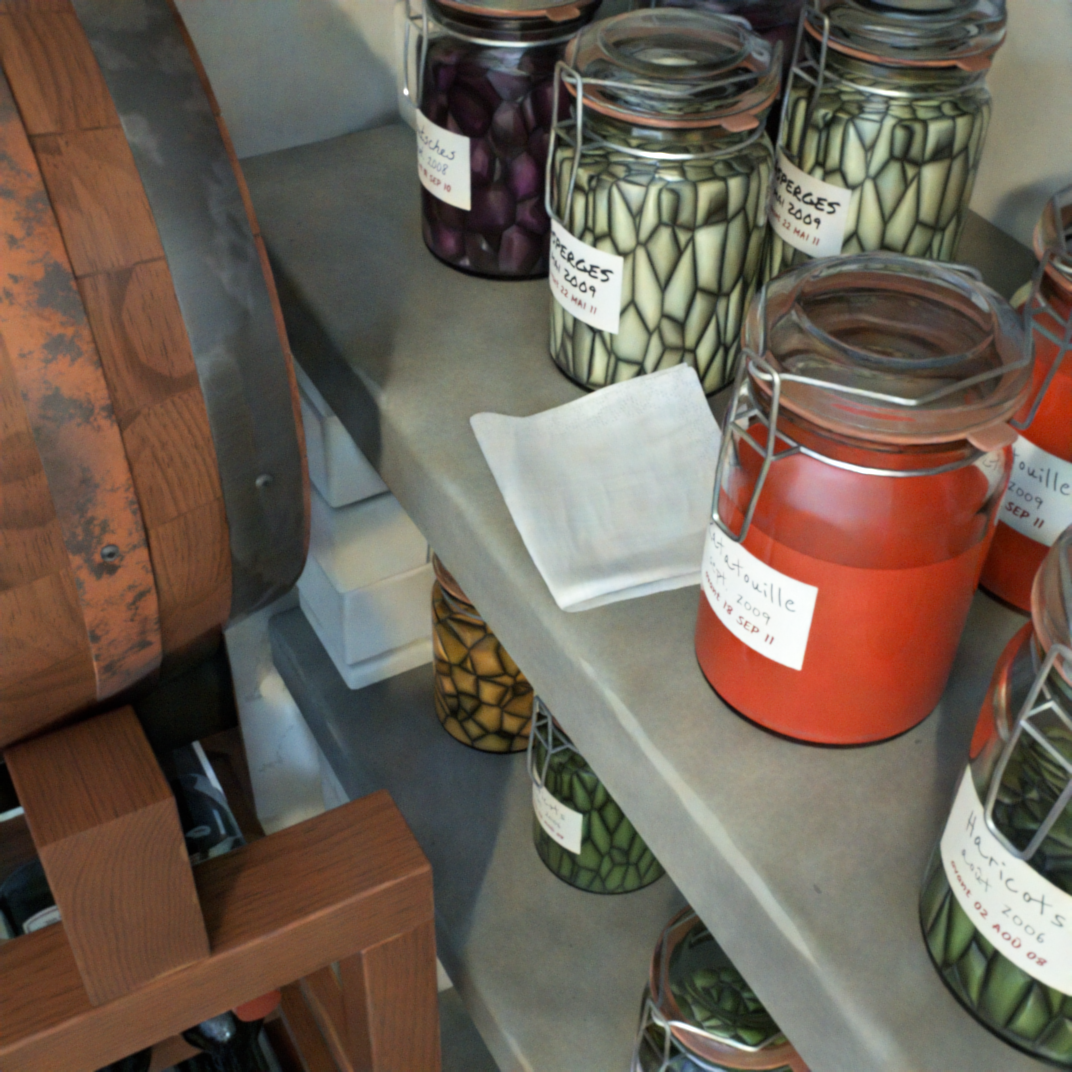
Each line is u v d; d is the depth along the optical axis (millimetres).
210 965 712
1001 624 615
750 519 496
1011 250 845
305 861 756
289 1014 1175
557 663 617
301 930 733
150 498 559
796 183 737
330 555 1026
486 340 765
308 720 1143
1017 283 818
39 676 584
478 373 743
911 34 665
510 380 739
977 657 600
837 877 517
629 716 574
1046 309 549
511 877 988
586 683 595
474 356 754
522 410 720
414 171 902
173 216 536
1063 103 804
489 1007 918
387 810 781
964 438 461
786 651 529
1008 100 839
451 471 683
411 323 776
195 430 559
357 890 743
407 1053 866
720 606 547
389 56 944
